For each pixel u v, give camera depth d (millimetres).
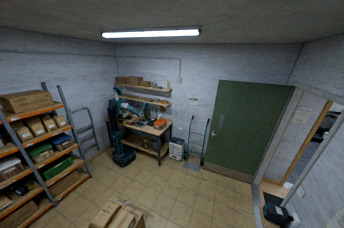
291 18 830
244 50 2040
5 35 1581
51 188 2049
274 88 1857
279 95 1868
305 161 3337
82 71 2481
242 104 2103
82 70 2477
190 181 2646
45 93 1745
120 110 2471
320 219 951
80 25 1298
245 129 2243
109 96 3172
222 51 2166
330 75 1157
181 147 2927
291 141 2261
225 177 2773
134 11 831
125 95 3298
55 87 2143
